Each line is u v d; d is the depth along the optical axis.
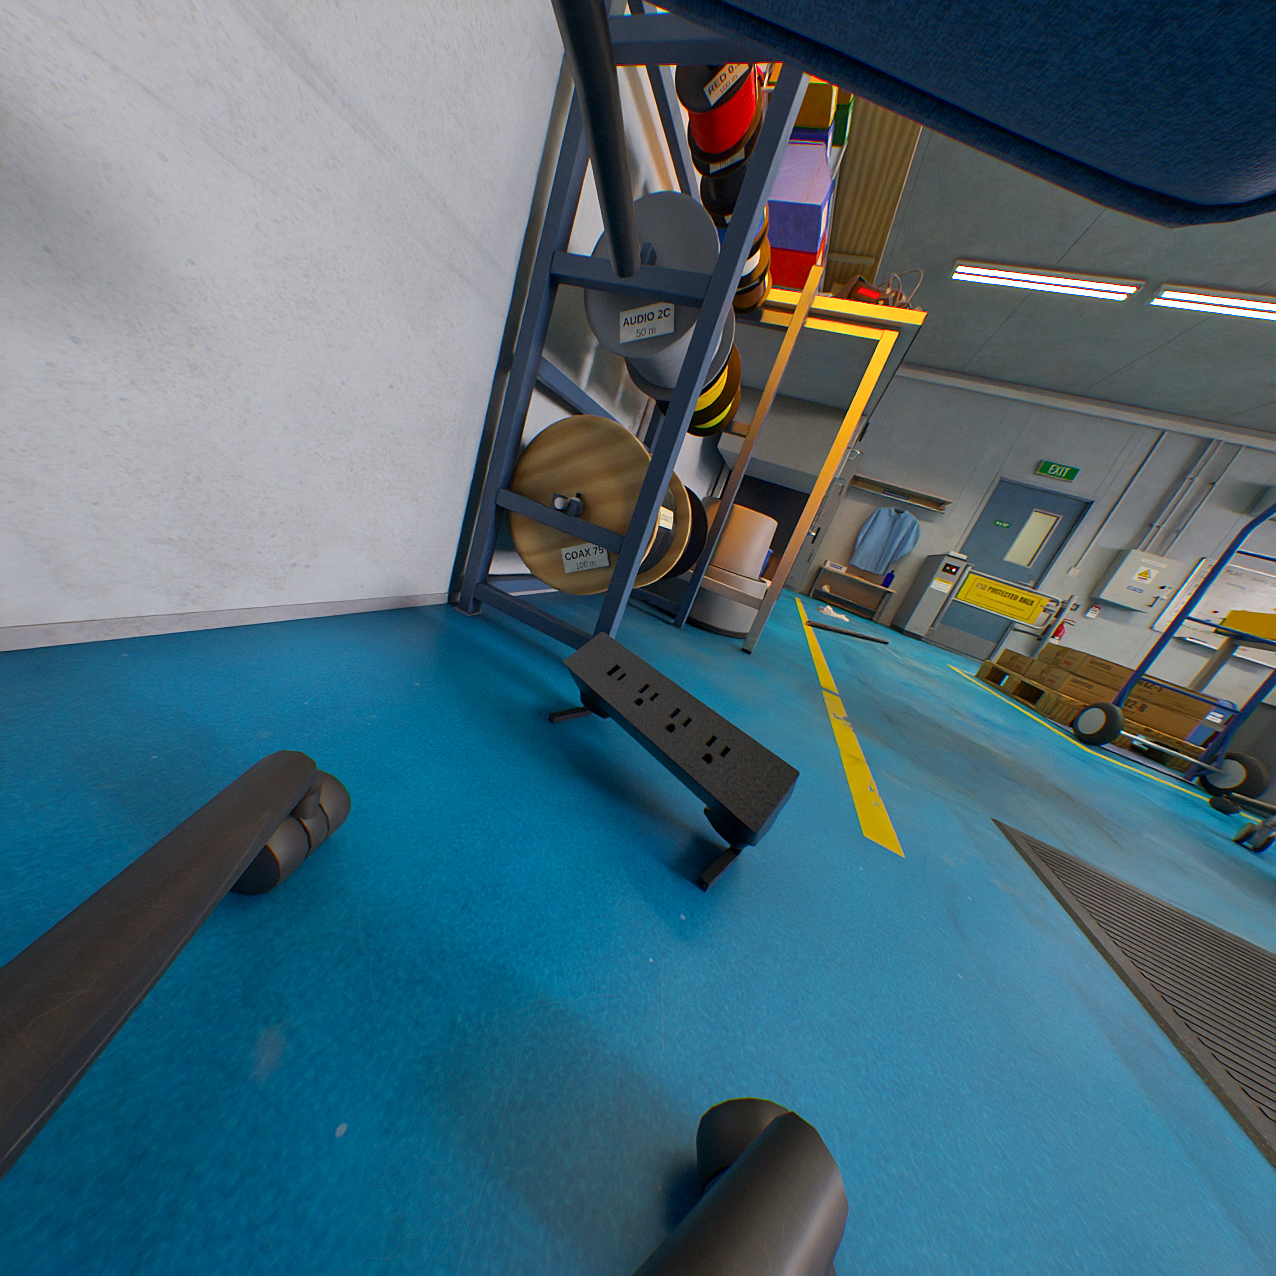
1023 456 4.238
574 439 0.603
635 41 0.460
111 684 0.305
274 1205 0.135
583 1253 0.146
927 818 0.556
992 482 4.360
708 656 0.939
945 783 0.702
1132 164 0.107
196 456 0.350
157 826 0.227
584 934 0.252
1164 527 3.883
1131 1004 0.358
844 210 1.937
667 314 0.532
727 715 0.653
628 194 0.122
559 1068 0.190
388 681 0.427
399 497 0.535
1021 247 2.750
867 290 1.325
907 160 1.623
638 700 0.401
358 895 0.229
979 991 0.315
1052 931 0.417
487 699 0.459
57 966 0.105
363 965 0.201
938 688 1.680
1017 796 0.767
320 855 0.242
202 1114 0.146
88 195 0.258
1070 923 0.441
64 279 0.262
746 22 0.113
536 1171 0.160
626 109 0.609
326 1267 0.128
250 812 0.172
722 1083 0.206
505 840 0.296
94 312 0.277
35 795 0.221
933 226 2.828
